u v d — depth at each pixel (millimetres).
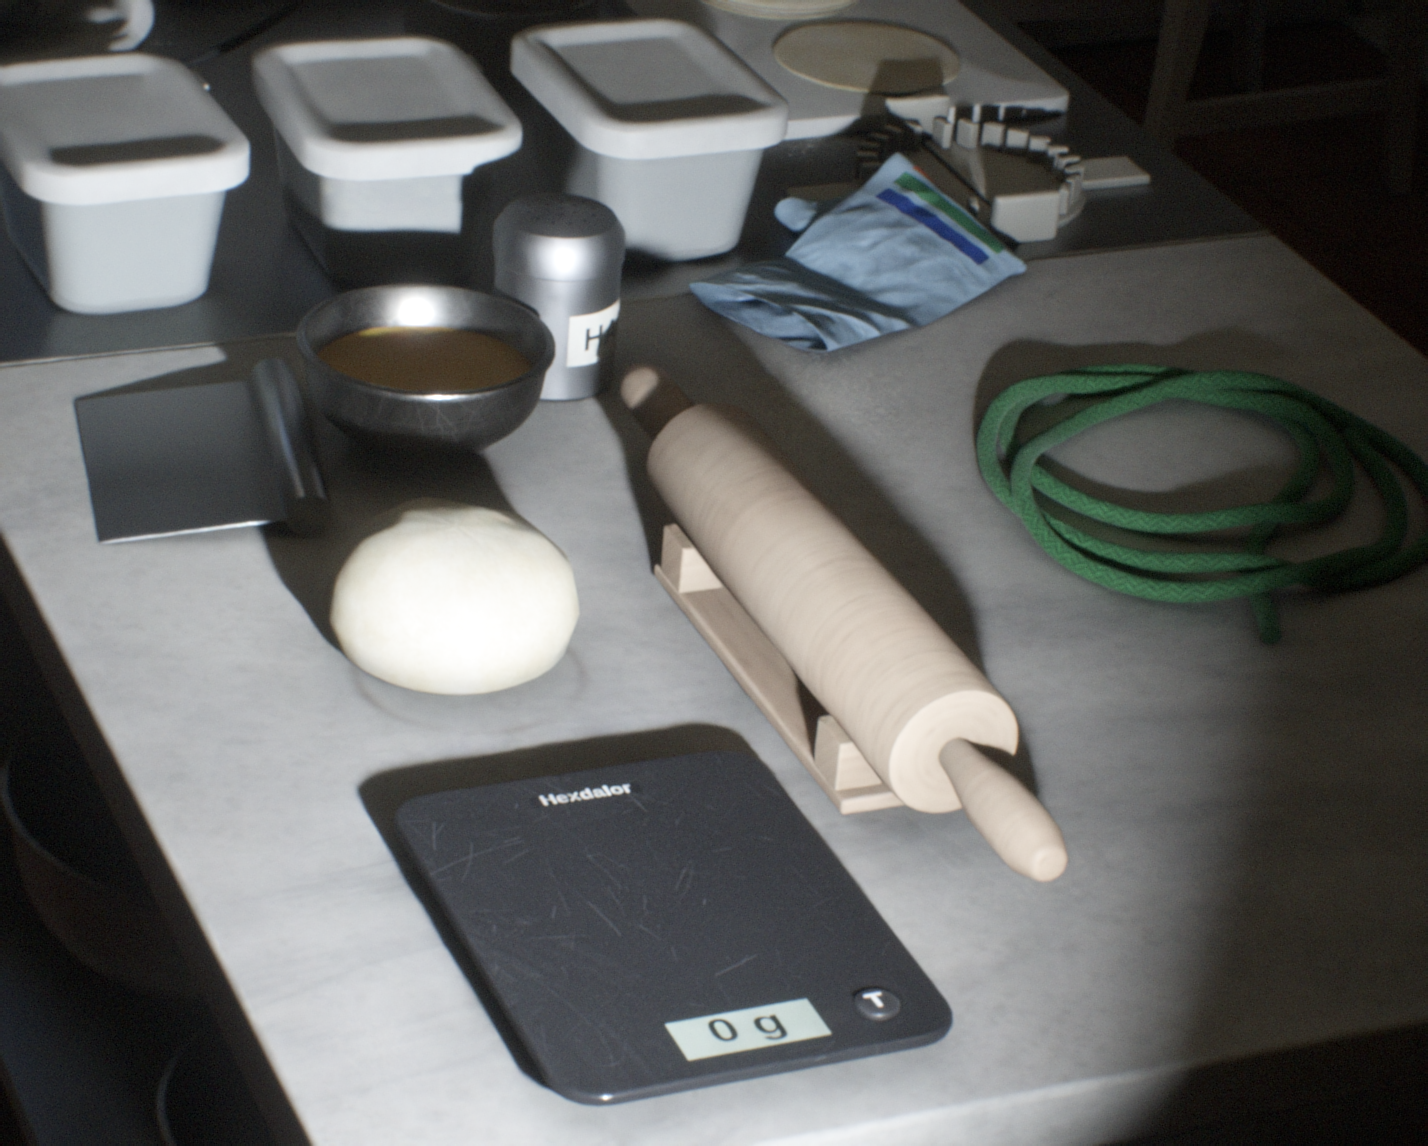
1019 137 2314
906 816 1667
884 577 1701
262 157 2241
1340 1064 1556
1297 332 2137
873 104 2354
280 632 1764
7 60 2098
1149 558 1868
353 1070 1477
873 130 2346
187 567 1810
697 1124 1463
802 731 1707
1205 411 2041
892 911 1601
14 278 2072
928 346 2085
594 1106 1468
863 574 1697
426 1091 1469
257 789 1646
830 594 1689
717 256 2168
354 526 1858
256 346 2022
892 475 1948
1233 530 1924
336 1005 1513
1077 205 2261
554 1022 1484
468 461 1926
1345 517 1946
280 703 1709
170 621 1765
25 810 2206
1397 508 1937
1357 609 1861
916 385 2042
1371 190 4624
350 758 1674
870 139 2292
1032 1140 1508
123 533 1829
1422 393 2081
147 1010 2192
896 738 1615
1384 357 2117
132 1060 2150
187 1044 2008
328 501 1841
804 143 2323
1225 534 1919
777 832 1614
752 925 1552
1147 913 1614
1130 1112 1522
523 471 1921
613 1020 1488
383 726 1699
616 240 1965
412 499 1887
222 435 1913
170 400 1947
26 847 2121
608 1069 1460
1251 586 1842
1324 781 1719
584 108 2101
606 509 1893
